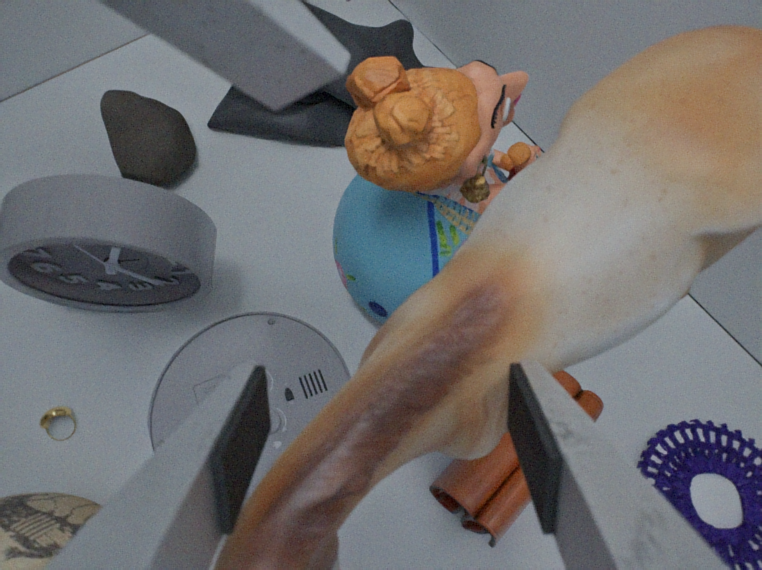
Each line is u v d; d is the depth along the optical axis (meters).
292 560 0.095
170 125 0.452
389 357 0.114
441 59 0.533
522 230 0.123
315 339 0.373
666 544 0.068
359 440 0.099
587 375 0.403
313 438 0.104
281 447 0.343
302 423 0.349
